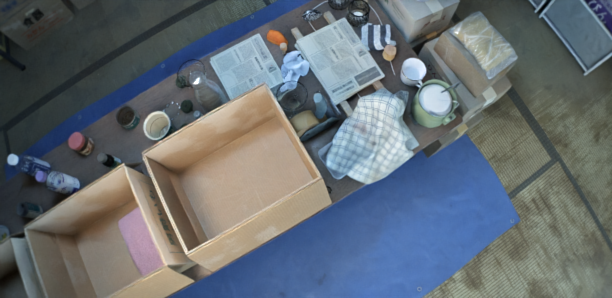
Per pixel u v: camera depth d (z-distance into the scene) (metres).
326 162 1.194
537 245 1.614
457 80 1.253
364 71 1.253
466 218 1.670
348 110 1.233
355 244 1.658
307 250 1.658
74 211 1.006
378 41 1.288
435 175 1.735
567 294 1.531
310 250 1.658
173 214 0.937
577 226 1.627
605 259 1.565
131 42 2.027
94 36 2.057
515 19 1.987
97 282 1.105
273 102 1.018
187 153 1.114
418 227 1.669
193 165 1.215
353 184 1.182
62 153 1.249
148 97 1.299
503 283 1.573
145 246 1.110
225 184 1.192
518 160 1.743
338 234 1.674
